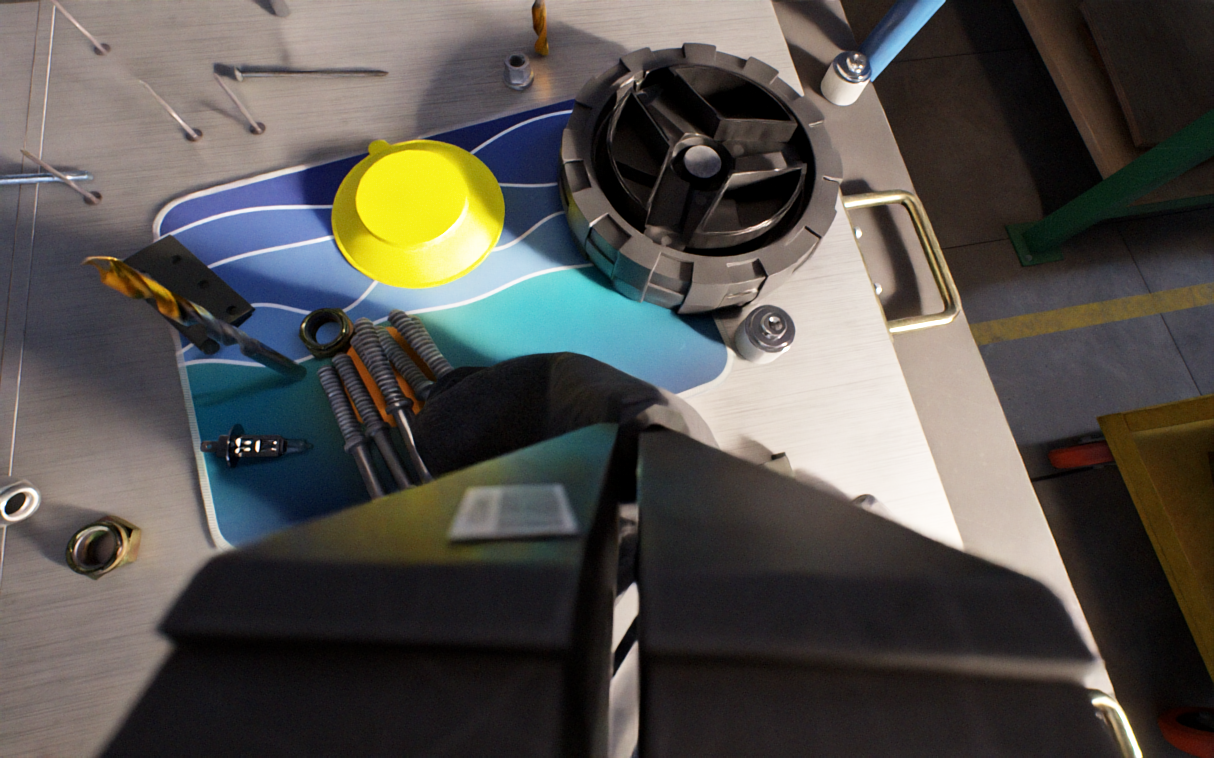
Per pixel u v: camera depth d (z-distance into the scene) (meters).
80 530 0.260
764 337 0.301
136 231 0.317
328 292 0.312
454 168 0.321
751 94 0.321
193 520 0.276
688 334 0.321
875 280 0.368
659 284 0.294
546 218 0.336
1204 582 0.766
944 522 0.303
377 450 0.290
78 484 0.277
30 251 0.309
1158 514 0.772
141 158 0.330
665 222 0.297
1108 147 0.973
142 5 0.361
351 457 0.288
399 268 0.312
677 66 0.313
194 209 0.321
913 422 0.318
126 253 0.313
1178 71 1.001
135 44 0.352
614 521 0.091
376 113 0.351
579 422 0.150
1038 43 1.047
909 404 0.321
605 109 0.315
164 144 0.334
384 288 0.315
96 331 0.299
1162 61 1.005
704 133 0.320
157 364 0.296
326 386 0.286
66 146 0.329
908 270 0.372
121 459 0.281
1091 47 1.029
